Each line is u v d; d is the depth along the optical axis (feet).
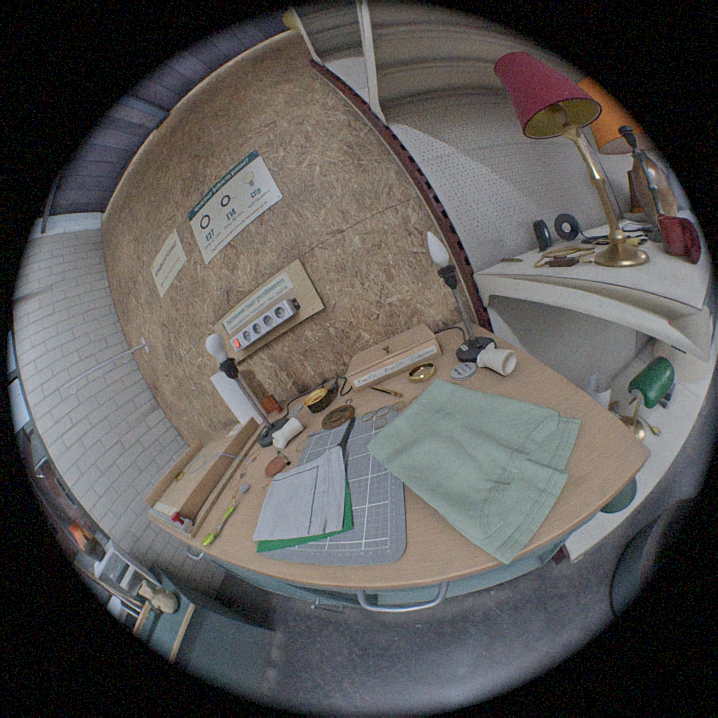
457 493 0.586
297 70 0.883
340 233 1.947
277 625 1.290
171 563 1.522
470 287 1.829
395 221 1.861
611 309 0.421
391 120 1.180
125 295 2.334
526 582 0.998
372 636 1.072
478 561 0.356
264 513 0.856
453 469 0.679
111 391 2.105
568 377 1.976
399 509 0.659
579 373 1.937
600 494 0.262
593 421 0.462
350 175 1.692
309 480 0.995
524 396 0.816
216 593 1.802
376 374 1.763
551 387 0.744
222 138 1.385
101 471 1.269
